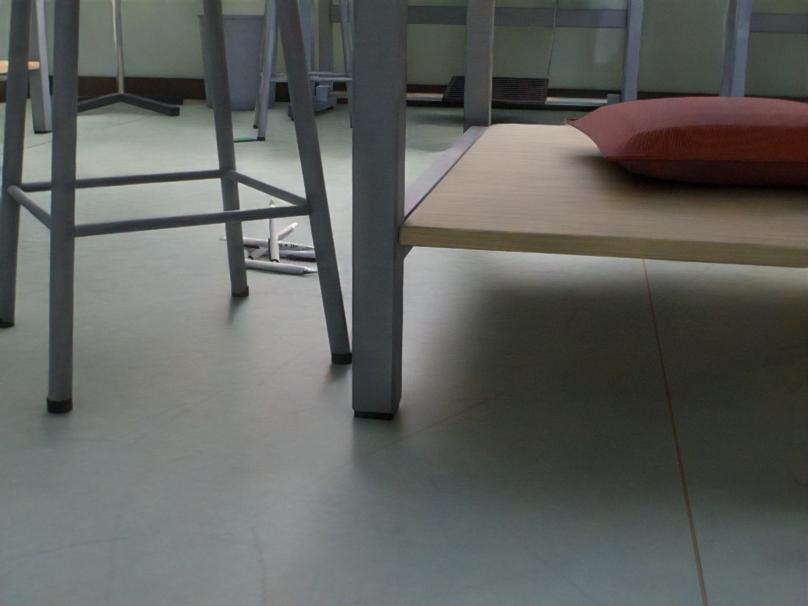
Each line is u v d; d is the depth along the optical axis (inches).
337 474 33.02
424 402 39.10
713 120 43.42
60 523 29.58
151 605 25.64
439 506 31.01
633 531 29.66
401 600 26.06
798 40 140.56
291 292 53.59
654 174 43.38
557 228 35.40
